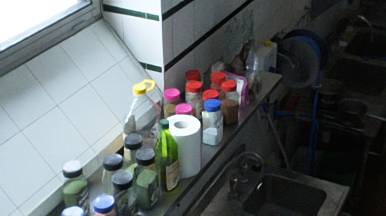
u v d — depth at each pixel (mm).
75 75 2305
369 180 4919
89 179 2197
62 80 2252
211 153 2378
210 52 2926
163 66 2516
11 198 1908
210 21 2838
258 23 3445
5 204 1885
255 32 3436
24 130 2048
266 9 3512
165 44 2487
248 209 3410
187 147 2163
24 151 2013
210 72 2763
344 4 5089
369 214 4553
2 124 2001
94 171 2223
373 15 5631
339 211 3237
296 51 3589
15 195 1921
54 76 2235
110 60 2465
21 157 1995
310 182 3460
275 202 3620
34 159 2025
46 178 2024
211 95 2441
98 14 2511
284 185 3526
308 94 4369
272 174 3534
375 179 4929
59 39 2319
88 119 2255
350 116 3924
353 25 5484
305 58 3581
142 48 2525
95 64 2400
